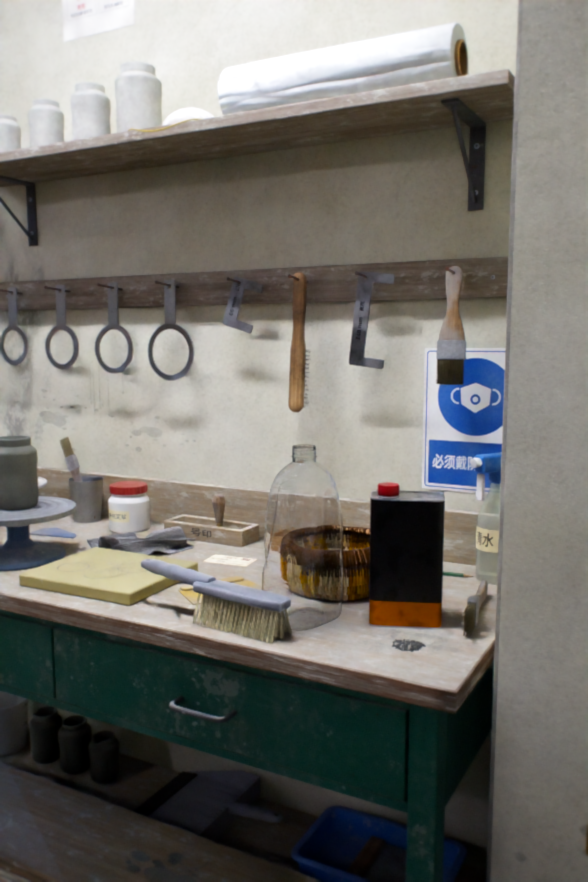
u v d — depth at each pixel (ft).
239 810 5.344
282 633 3.637
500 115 4.363
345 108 4.235
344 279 4.993
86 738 6.067
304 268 5.118
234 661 3.598
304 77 4.421
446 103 4.085
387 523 3.718
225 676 3.757
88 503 5.905
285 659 3.462
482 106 4.194
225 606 3.757
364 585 4.106
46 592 4.315
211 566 4.805
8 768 5.836
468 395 4.762
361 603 4.127
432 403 4.877
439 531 3.693
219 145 5.027
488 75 3.857
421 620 3.761
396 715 3.343
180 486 5.818
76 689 4.257
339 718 3.481
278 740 3.655
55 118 5.585
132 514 5.616
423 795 3.328
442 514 3.687
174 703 3.833
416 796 3.345
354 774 3.479
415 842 3.375
